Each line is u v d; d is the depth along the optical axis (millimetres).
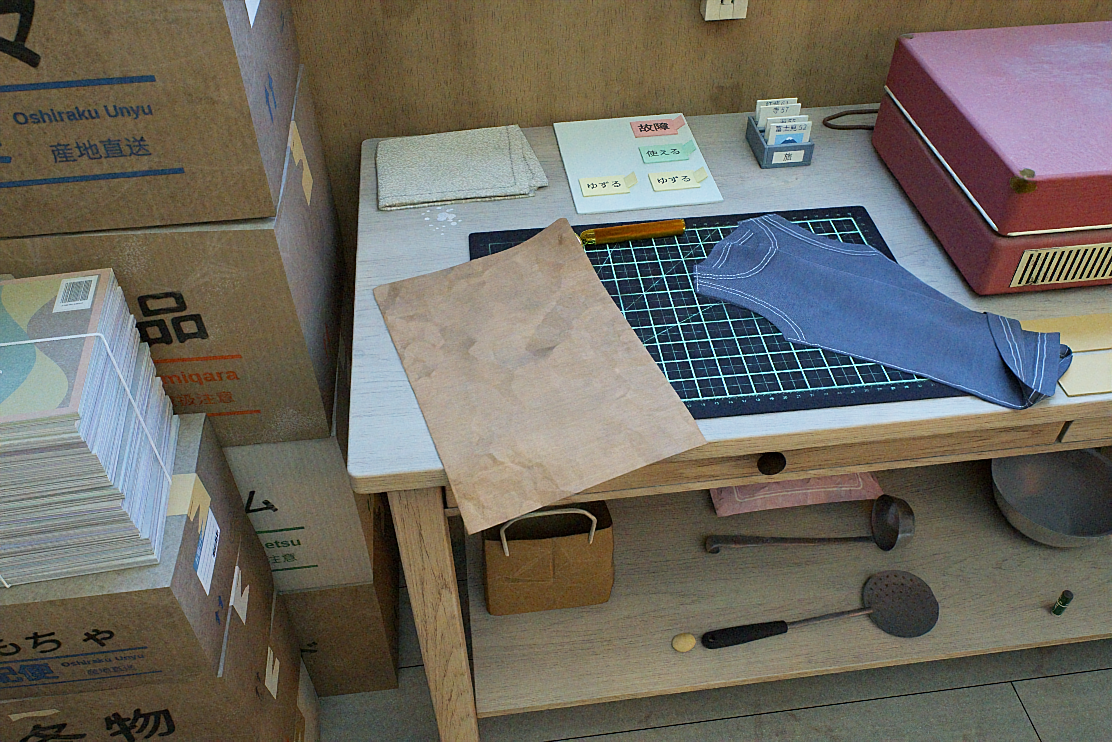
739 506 1454
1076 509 1464
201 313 912
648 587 1381
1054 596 1368
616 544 1436
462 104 1180
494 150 1145
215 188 824
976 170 917
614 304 944
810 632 1328
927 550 1426
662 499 1497
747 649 1309
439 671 1088
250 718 1038
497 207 1074
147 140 784
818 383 866
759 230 1032
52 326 781
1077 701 1462
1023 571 1399
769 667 1290
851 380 869
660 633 1328
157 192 820
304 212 980
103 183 806
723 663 1294
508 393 856
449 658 1071
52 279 825
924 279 978
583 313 935
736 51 1178
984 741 1417
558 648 1311
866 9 1162
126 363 839
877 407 848
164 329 920
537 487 797
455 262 1001
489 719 1445
